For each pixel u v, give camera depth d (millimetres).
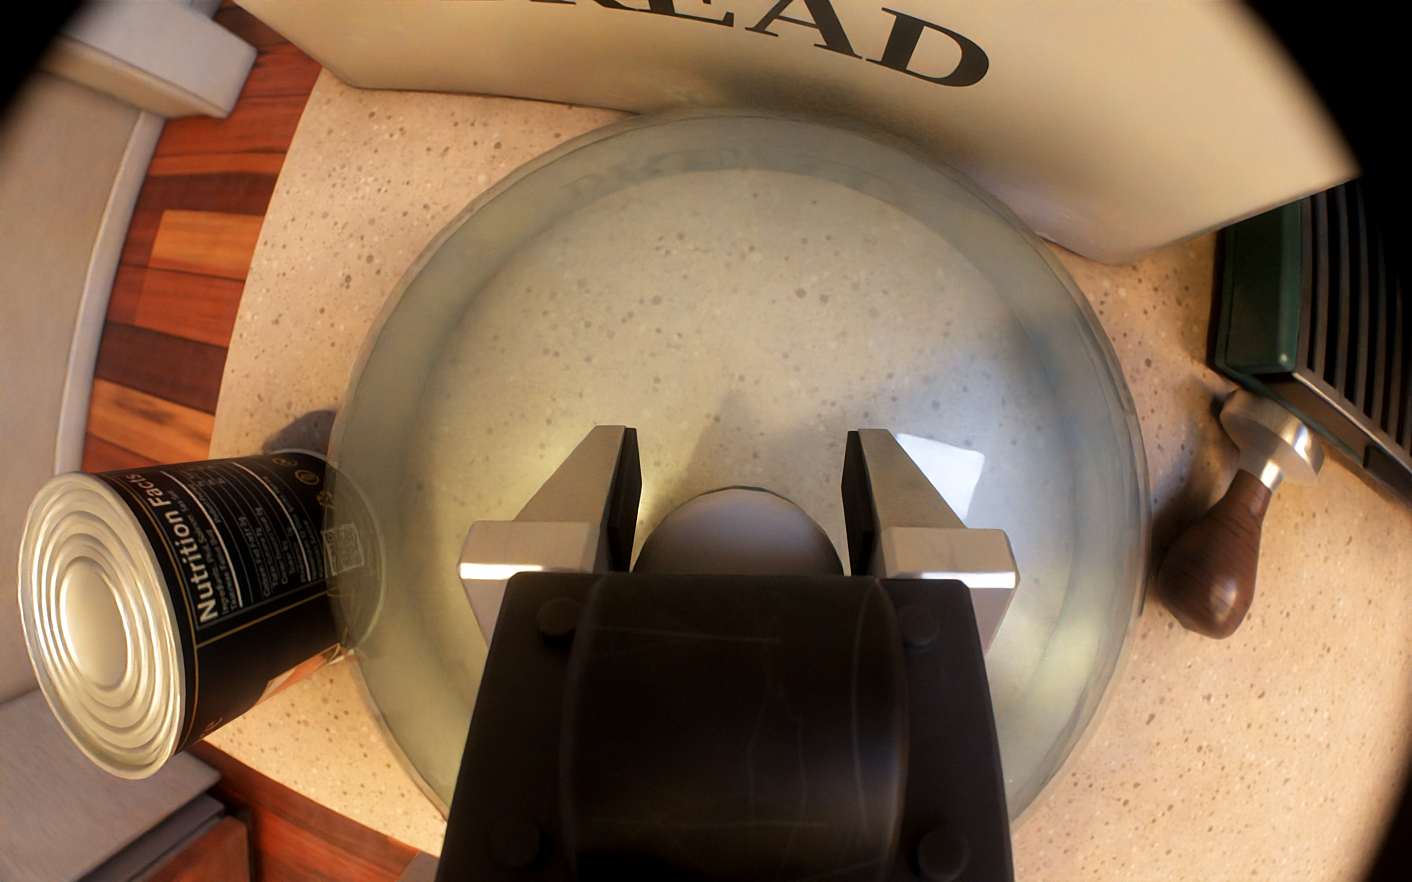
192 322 1207
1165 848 238
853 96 164
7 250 850
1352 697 216
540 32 167
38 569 148
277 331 250
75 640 149
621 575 77
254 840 1359
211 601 156
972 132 159
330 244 243
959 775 71
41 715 1147
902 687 62
